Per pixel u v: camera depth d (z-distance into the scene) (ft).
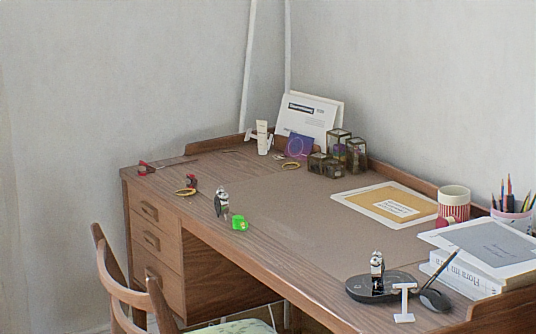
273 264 9.183
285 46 12.560
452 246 8.686
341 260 9.197
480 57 10.009
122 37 11.821
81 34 11.589
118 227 12.367
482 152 10.224
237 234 9.801
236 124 12.775
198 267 10.693
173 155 12.477
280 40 12.779
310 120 11.691
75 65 11.643
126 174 11.381
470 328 8.164
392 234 9.673
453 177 10.657
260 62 12.723
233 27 12.440
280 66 12.867
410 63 10.910
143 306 8.491
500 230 8.943
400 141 11.288
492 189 10.198
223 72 12.522
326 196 10.580
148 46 11.994
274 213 10.217
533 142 9.619
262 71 12.766
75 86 11.701
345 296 8.586
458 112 10.415
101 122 11.949
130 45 11.889
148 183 11.092
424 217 9.997
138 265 11.614
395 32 11.027
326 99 11.617
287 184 10.919
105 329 12.504
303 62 12.610
